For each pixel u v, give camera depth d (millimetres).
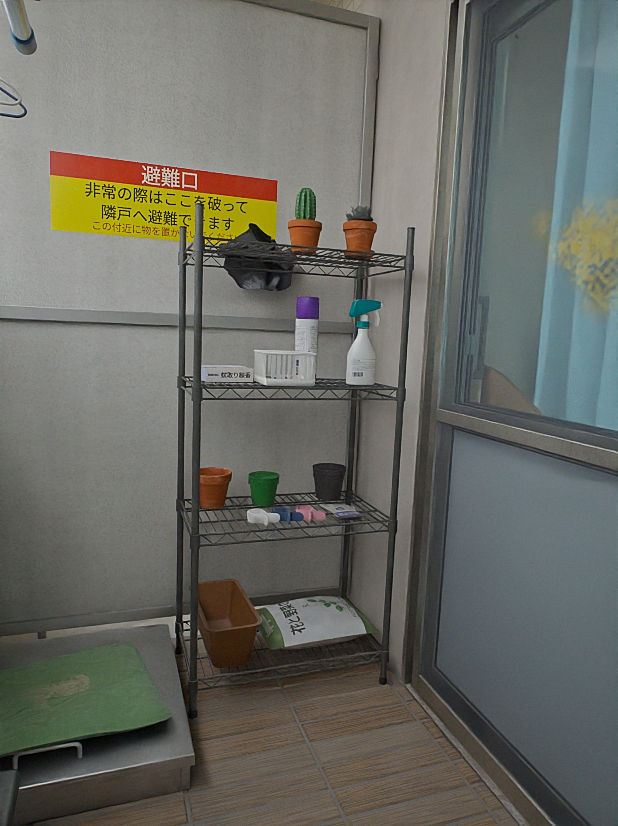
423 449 1537
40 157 1499
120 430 1663
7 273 1513
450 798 1228
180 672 1649
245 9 1609
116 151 1555
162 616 1769
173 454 1723
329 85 1716
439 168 1435
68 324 1578
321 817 1166
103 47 1510
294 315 1782
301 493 1798
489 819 1178
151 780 1193
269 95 1664
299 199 1458
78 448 1633
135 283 1619
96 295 1591
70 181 1529
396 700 1554
